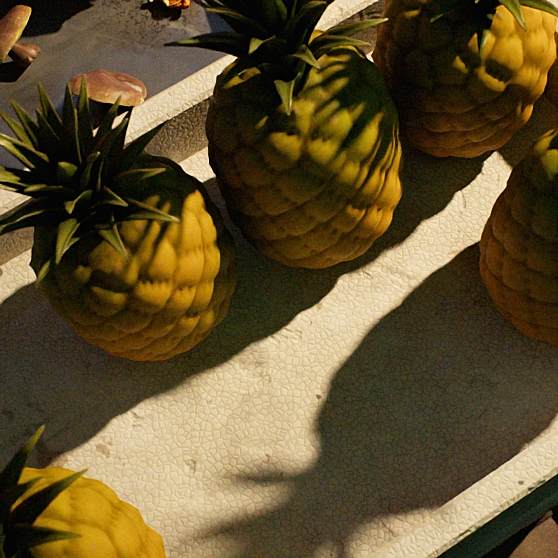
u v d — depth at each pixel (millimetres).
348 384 643
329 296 665
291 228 589
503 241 587
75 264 539
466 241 676
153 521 615
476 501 557
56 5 776
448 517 554
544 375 641
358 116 552
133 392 645
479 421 632
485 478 564
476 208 684
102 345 595
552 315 579
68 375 651
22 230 660
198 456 629
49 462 631
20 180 473
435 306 660
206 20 766
